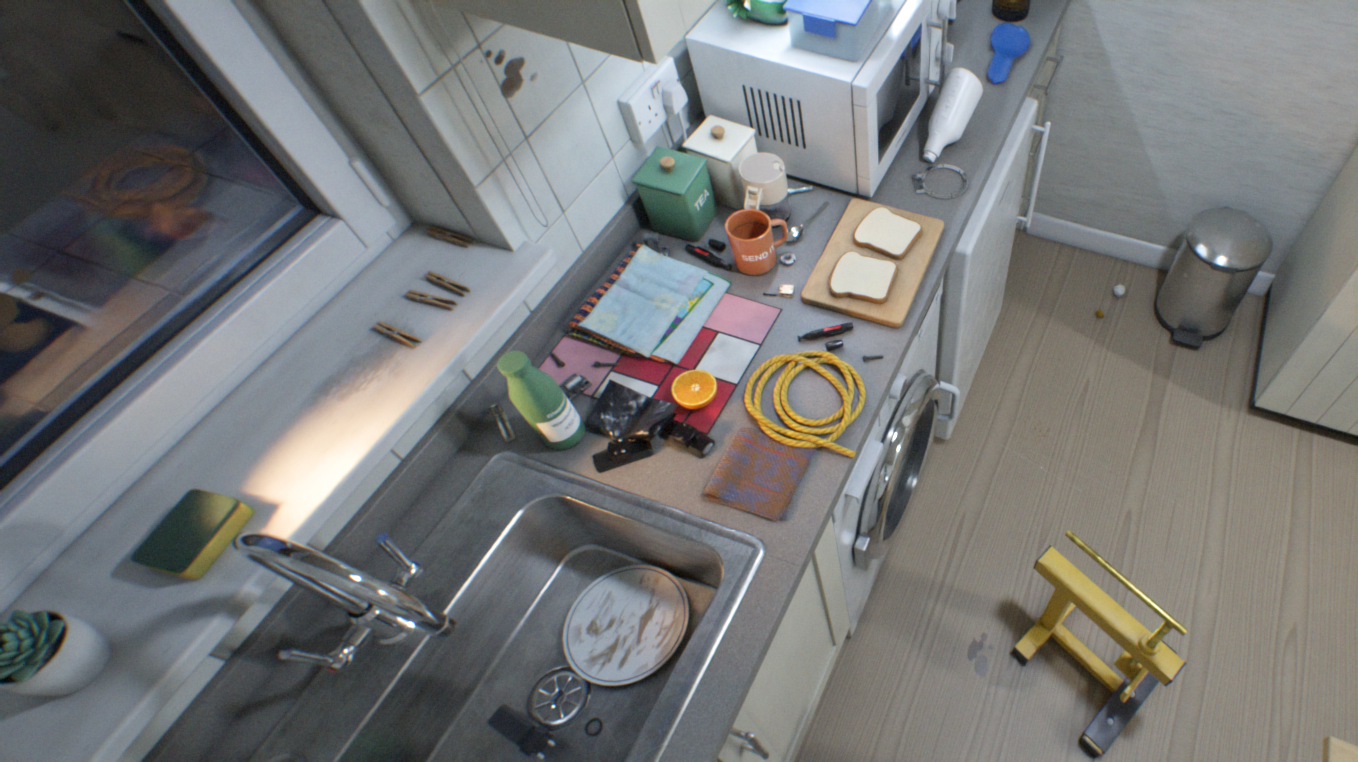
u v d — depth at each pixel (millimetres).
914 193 1604
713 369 1337
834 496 1214
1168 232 2625
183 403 1003
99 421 935
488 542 1150
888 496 1575
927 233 1517
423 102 1016
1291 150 2254
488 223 1199
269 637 1025
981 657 1972
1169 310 2537
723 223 1534
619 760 1143
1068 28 2187
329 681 1040
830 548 1392
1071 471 2281
